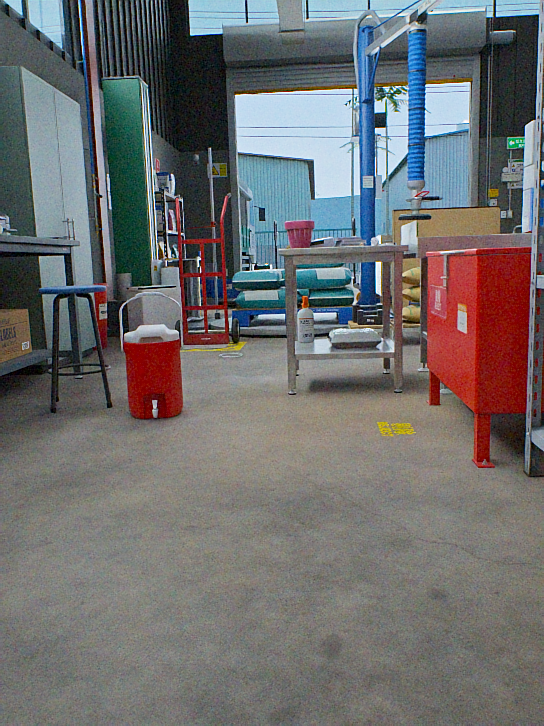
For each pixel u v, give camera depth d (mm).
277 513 1620
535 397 1898
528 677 962
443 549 1391
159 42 8897
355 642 1064
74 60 5665
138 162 5818
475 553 1367
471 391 1958
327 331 5326
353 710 904
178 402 2705
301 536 1480
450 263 2226
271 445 2223
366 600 1194
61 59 5310
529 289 1849
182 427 2510
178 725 886
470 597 1192
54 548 1461
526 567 1299
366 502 1674
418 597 1198
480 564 1318
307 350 3130
